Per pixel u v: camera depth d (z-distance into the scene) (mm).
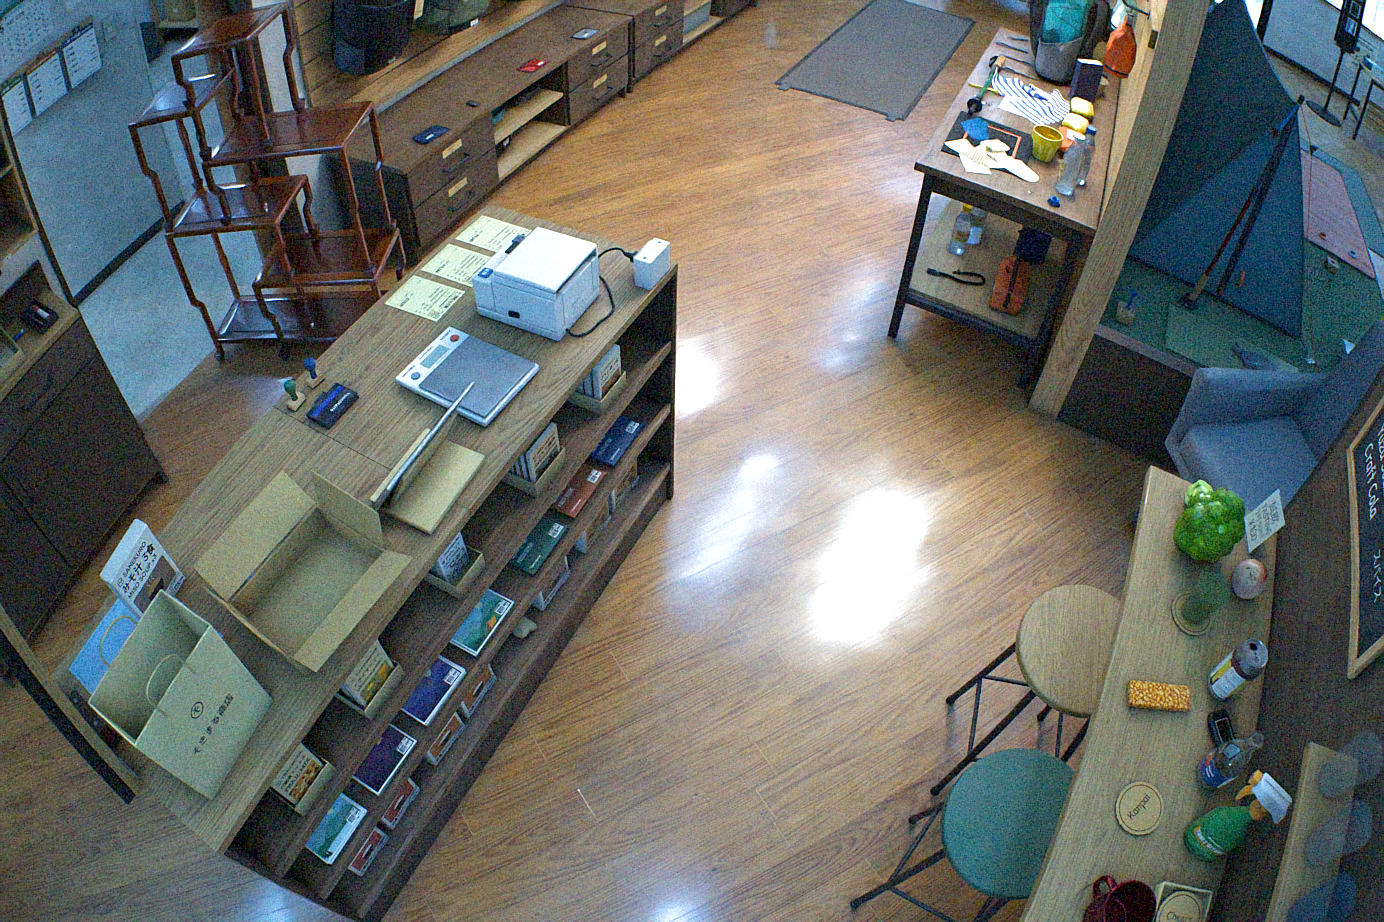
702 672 2198
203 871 1713
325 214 3123
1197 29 1631
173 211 3450
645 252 1779
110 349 2903
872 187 3619
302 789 1287
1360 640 883
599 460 2101
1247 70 2508
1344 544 1063
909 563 2424
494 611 1826
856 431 2727
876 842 1909
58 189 2701
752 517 2510
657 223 3381
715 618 2300
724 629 2280
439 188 3089
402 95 3212
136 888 1631
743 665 2214
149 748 912
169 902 1631
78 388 1978
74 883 1580
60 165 2652
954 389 2861
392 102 3178
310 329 2815
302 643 1265
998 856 1309
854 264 3261
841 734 2095
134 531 1181
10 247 1609
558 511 2002
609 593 2337
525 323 1707
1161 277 2644
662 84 4182
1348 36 4544
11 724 1852
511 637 2065
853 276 3213
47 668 2007
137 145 2074
